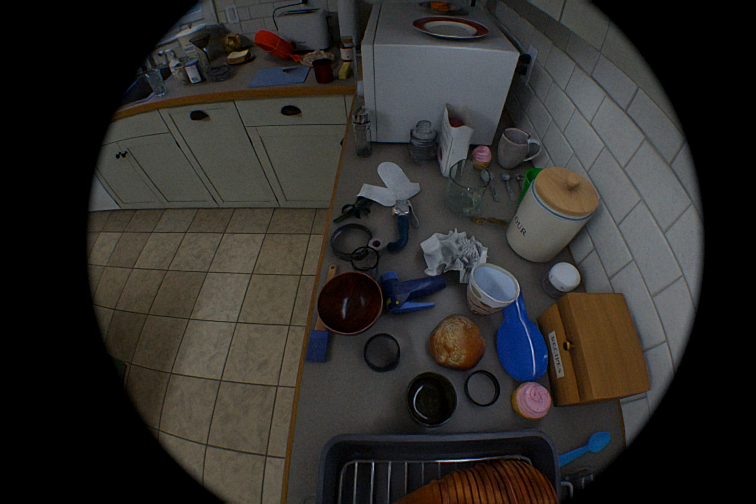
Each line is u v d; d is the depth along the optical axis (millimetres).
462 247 608
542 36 718
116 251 1686
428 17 721
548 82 713
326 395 457
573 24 146
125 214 1892
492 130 814
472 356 454
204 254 1690
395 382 472
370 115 782
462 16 815
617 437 402
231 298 1519
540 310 552
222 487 974
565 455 389
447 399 440
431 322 537
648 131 396
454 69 669
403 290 536
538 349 491
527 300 566
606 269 513
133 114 1173
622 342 390
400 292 533
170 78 1262
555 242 544
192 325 1416
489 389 465
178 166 1496
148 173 1528
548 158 737
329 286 512
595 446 397
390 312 534
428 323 536
